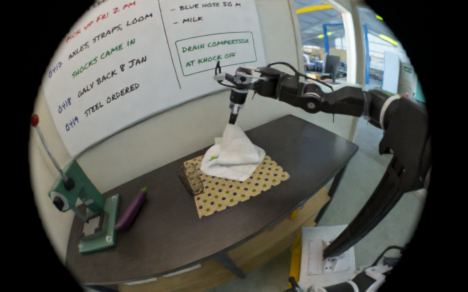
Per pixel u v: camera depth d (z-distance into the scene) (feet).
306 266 1.644
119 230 1.143
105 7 0.673
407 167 0.391
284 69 2.387
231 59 1.884
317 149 1.849
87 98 1.200
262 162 1.863
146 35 1.228
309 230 2.162
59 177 0.834
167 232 1.239
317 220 3.020
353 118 4.938
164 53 1.464
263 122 2.751
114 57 1.167
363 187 3.873
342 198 3.888
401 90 6.395
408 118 0.365
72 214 1.393
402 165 0.483
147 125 1.848
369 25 12.793
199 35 1.524
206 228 1.242
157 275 0.887
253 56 1.991
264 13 1.677
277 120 2.787
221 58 1.819
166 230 1.259
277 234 2.146
